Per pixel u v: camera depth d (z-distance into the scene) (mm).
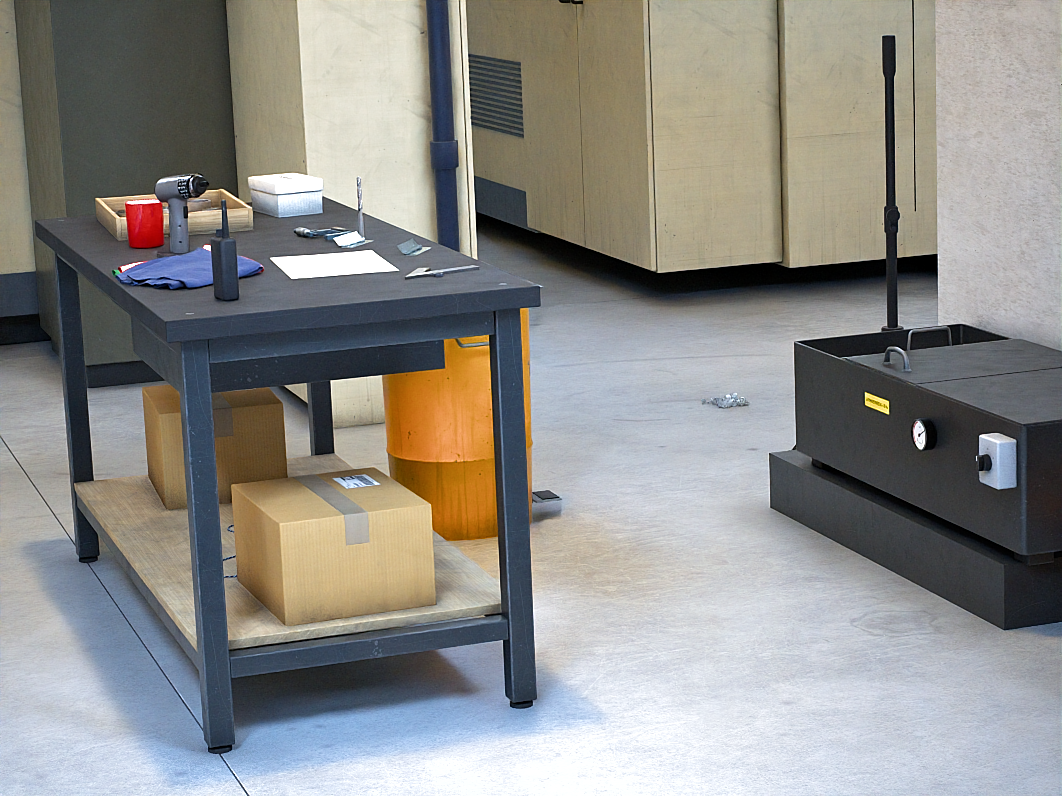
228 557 5301
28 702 5062
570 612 5521
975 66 6151
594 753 4631
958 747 4582
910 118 9491
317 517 4793
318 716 4902
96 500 5861
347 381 7468
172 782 4574
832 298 9348
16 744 4814
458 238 7437
